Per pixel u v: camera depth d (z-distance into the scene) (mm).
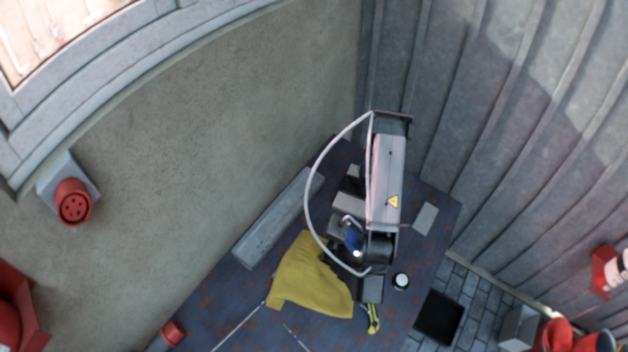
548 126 757
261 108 747
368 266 515
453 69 902
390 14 915
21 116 239
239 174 792
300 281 736
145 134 456
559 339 1043
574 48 537
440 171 1261
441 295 1419
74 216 304
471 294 1432
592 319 1003
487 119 930
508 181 1000
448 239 819
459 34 799
